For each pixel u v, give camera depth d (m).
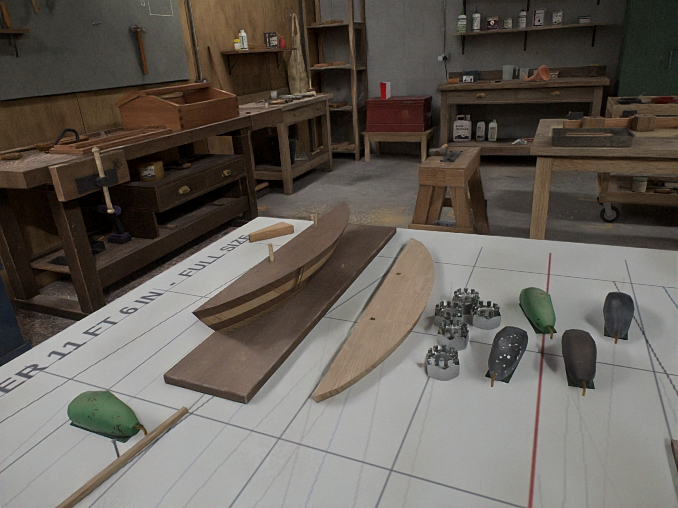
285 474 0.571
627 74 4.576
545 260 1.075
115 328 0.914
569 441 0.591
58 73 2.992
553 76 5.034
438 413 0.649
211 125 3.223
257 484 0.560
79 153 2.418
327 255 0.993
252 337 0.822
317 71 6.031
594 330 0.809
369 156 5.860
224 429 0.647
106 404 0.643
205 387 0.710
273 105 4.428
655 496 0.514
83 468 0.599
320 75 6.189
